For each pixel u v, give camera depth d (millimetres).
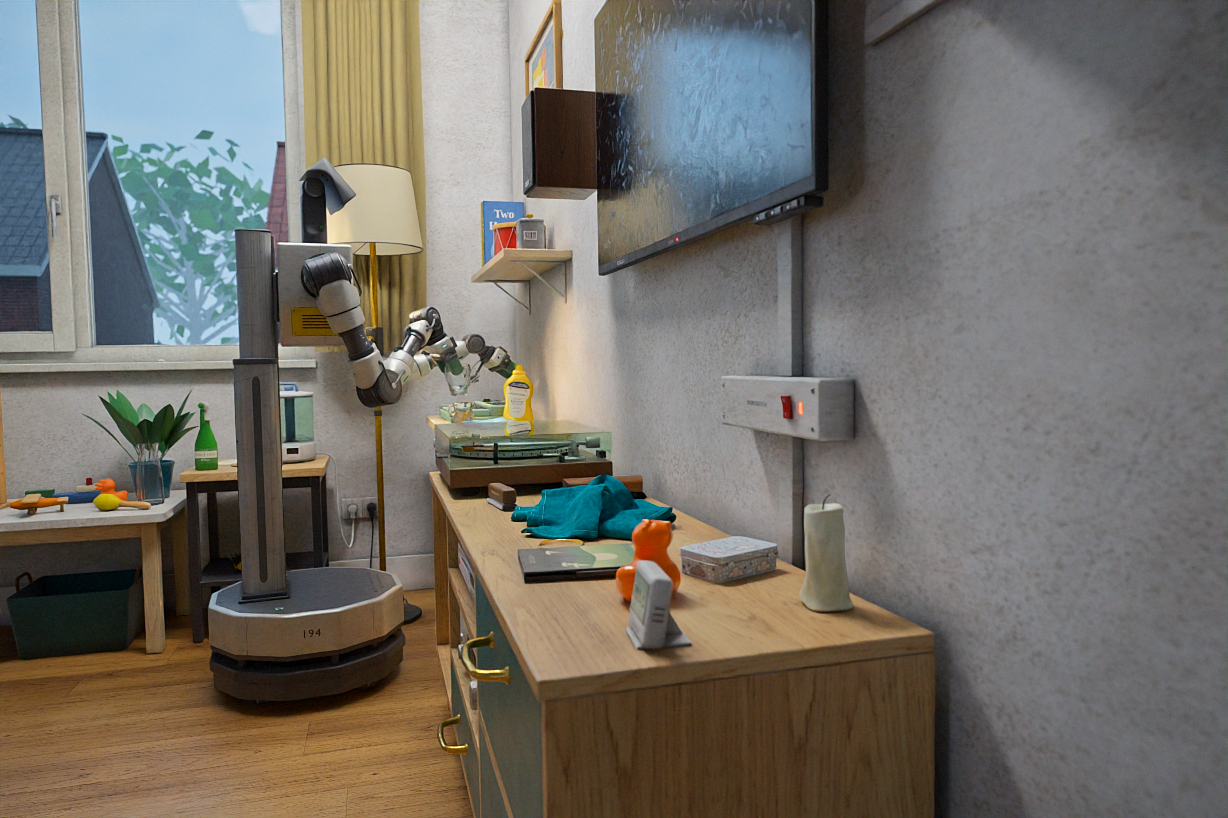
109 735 2074
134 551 3091
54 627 2630
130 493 3040
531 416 2735
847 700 831
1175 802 624
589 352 2269
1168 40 611
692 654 804
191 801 1752
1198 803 607
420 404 3344
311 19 3077
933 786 864
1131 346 649
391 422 3317
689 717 786
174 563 3039
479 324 3392
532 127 1922
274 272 2312
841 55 1029
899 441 939
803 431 1047
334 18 3072
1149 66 626
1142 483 643
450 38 3307
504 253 2370
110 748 2002
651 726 776
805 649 816
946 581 869
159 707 2239
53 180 3052
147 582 2641
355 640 2242
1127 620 660
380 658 2304
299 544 3246
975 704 832
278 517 2311
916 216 898
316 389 3235
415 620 2961
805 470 1147
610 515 1372
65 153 3068
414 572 3352
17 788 1818
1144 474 641
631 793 774
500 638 1010
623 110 1657
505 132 3383
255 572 2288
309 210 2351
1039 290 736
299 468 2798
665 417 1692
